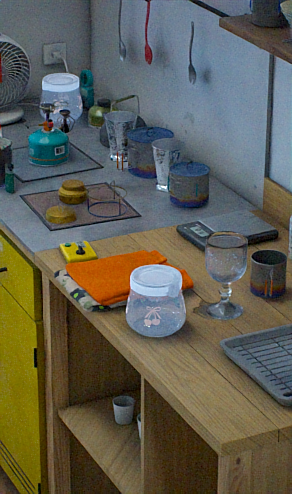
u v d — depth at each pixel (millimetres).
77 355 3388
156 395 2914
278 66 3287
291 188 3333
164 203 3499
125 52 3946
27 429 3545
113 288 2982
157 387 2727
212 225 3315
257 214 3440
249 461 2569
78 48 4224
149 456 2967
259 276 3012
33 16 4121
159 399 2921
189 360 2782
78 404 3423
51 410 3403
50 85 3980
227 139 3554
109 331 2901
